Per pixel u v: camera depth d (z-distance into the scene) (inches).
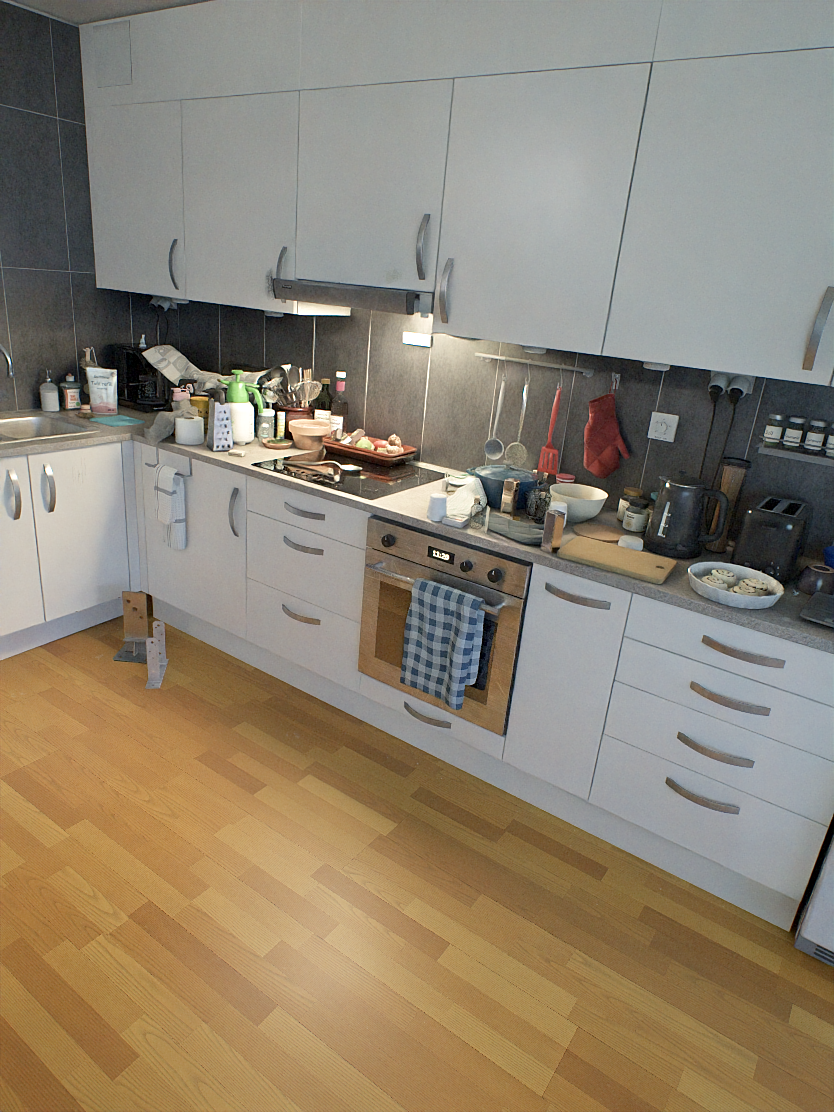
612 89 75.20
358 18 89.67
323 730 106.48
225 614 118.42
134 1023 63.51
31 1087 57.98
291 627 109.84
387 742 105.06
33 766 93.70
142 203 120.19
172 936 71.98
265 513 106.79
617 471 98.66
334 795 93.43
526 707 88.56
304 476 102.54
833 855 69.90
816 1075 64.38
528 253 84.69
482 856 85.66
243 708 110.00
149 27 109.72
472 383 108.04
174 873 79.37
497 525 88.38
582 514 91.91
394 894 79.26
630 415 95.73
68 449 112.14
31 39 113.39
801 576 77.27
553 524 80.32
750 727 73.29
